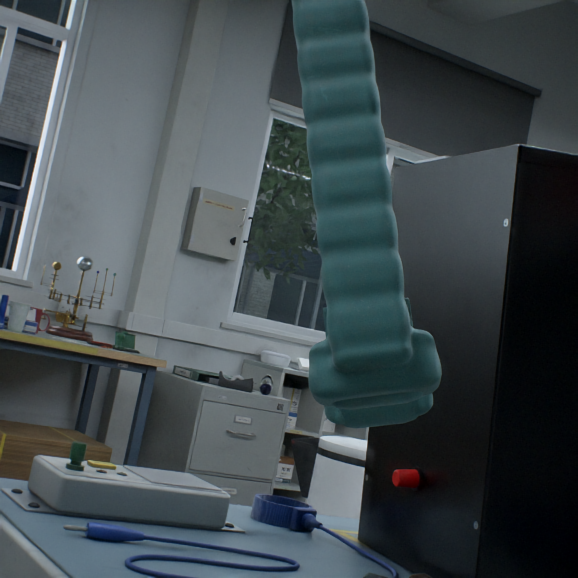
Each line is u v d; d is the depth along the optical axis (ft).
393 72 18.051
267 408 15.023
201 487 2.894
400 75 18.127
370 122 1.461
